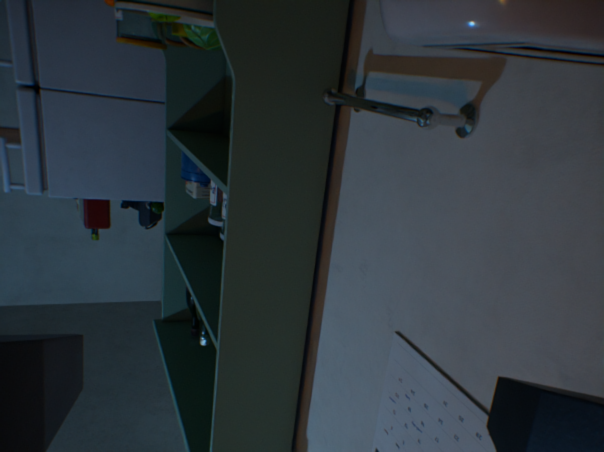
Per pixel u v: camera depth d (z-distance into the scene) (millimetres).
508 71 681
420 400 863
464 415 765
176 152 1850
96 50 1757
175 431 2499
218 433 1291
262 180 1093
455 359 788
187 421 1522
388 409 955
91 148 1855
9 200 3248
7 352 72
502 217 693
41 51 1712
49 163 1831
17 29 1674
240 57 994
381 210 967
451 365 797
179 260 1708
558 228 615
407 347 892
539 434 83
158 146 1923
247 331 1213
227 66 1784
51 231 3386
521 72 662
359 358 1063
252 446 1341
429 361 847
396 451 936
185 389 1665
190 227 1963
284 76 1032
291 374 1299
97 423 2495
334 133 1136
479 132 729
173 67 1751
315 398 1274
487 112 715
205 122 1845
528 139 652
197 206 1943
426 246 845
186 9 998
